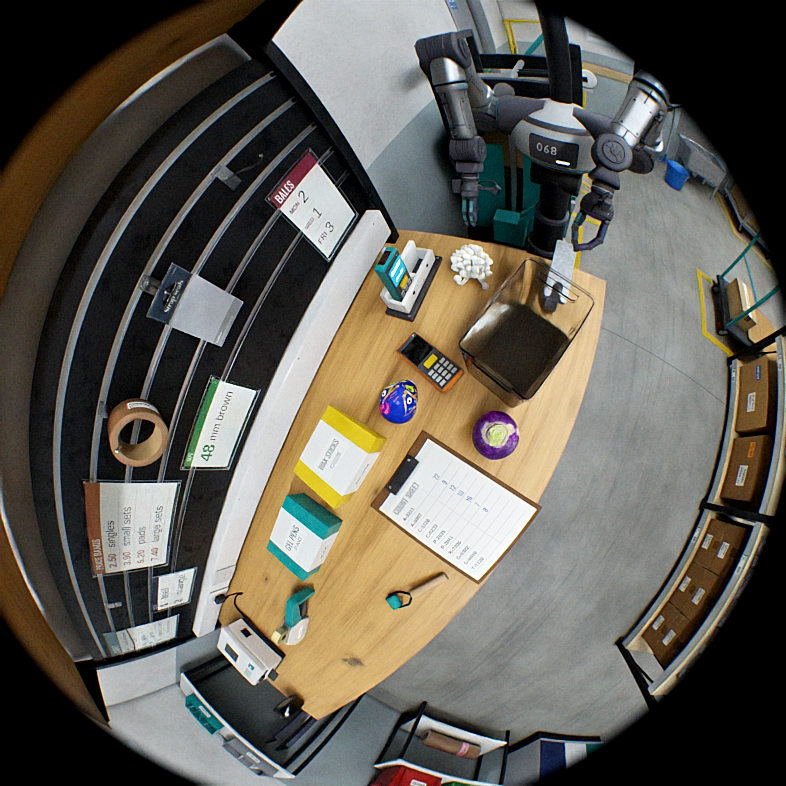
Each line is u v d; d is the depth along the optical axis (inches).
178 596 19.60
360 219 23.05
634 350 37.03
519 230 32.10
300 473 23.51
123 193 6.59
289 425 25.51
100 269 7.94
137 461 11.01
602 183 6.70
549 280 16.66
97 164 4.71
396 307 24.32
